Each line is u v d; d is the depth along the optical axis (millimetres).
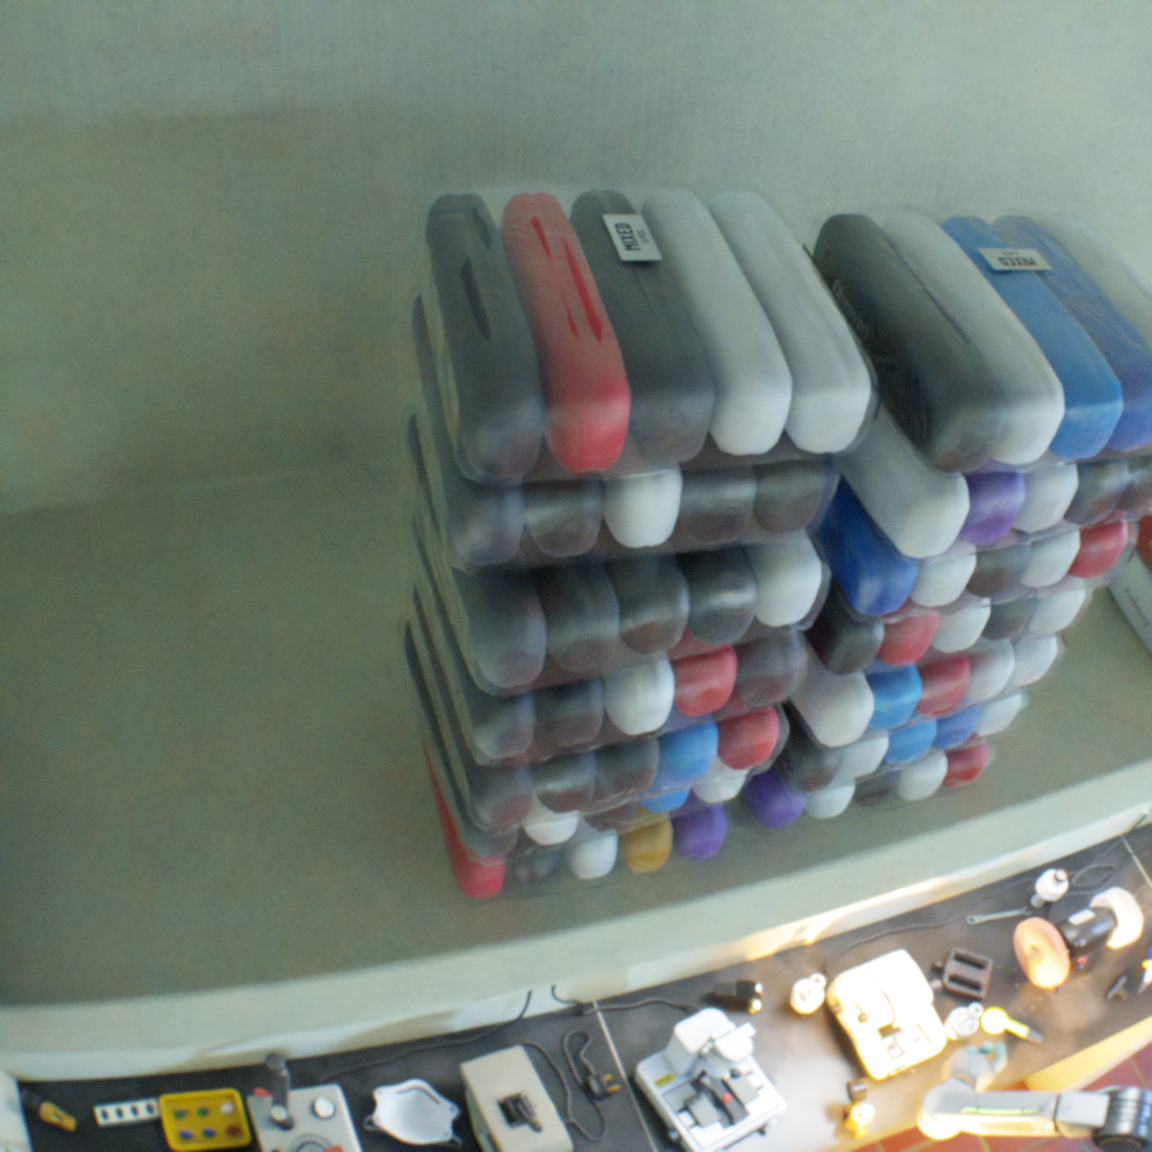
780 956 2100
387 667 743
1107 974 2209
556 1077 1810
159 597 727
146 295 682
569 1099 1780
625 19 697
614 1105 1797
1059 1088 2647
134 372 717
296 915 597
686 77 746
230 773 650
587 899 659
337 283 746
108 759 627
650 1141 1762
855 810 753
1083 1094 1624
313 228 708
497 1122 1565
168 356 722
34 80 541
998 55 832
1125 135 944
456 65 671
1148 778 868
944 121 860
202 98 608
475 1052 1805
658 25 709
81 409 715
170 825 611
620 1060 1866
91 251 639
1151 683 901
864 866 741
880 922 2203
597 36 698
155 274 675
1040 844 2273
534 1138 1561
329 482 847
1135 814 2425
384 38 637
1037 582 615
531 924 637
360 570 795
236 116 627
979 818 771
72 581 712
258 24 592
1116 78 893
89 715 644
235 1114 1567
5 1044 508
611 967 706
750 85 771
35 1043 518
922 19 783
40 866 557
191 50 583
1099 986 2184
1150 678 905
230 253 692
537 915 643
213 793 636
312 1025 616
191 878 591
